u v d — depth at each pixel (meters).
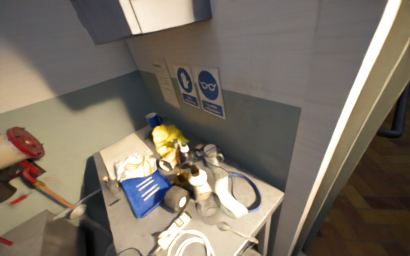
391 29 0.284
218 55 0.498
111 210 0.645
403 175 1.402
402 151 1.590
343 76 0.281
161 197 0.644
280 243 0.838
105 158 0.928
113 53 1.114
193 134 0.973
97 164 0.914
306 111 0.364
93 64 1.067
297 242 0.900
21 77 0.899
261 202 0.523
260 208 0.536
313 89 0.329
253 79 0.442
